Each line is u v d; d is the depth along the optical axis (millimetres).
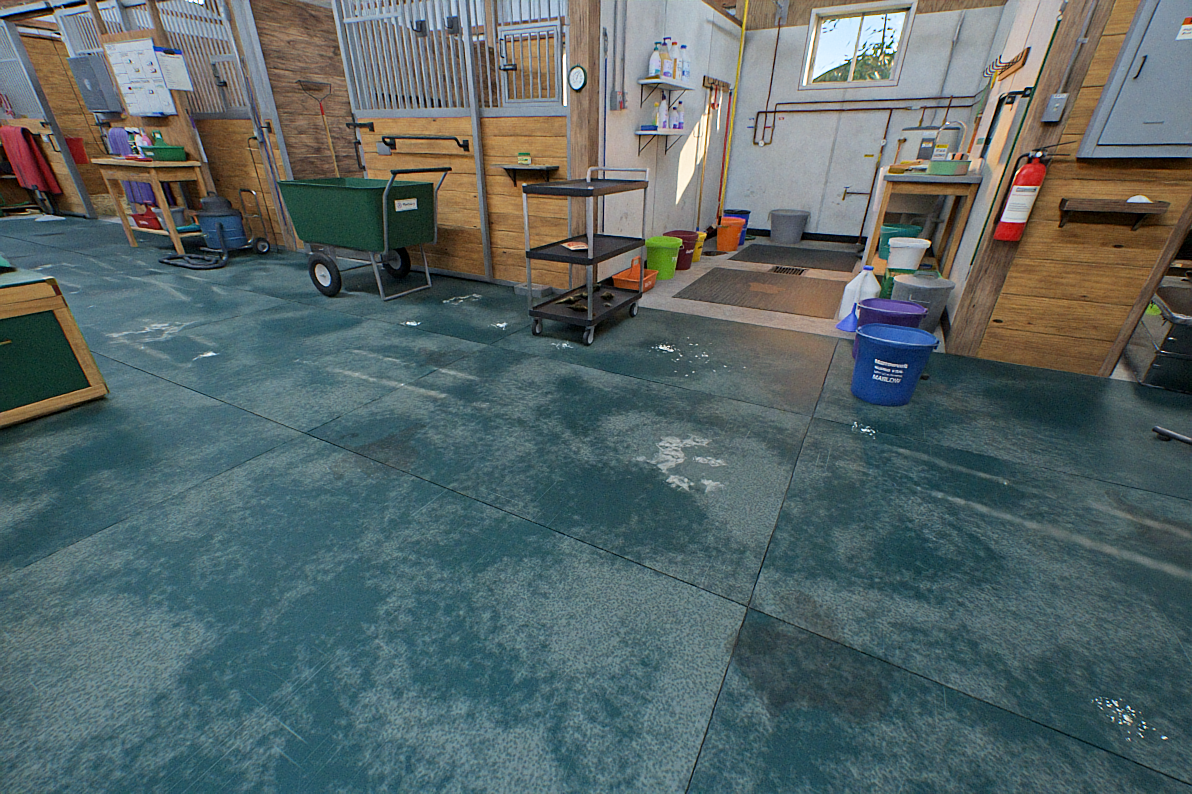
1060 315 2665
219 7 4577
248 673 1174
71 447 2022
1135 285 2491
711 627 1287
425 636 1260
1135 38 2136
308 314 3564
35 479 1835
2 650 1231
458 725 1070
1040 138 2445
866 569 1467
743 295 4060
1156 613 1346
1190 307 2579
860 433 2151
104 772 997
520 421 2225
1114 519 1675
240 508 1693
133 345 3005
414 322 3426
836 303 3867
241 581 1415
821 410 2334
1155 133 2201
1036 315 2710
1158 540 1590
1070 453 2026
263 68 4727
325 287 3939
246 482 1820
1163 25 2083
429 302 3851
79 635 1266
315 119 5405
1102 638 1276
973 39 5030
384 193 3413
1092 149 2312
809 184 6157
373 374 2662
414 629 1277
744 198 6563
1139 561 1510
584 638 1256
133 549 1525
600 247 3190
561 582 1414
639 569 1459
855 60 5691
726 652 1225
